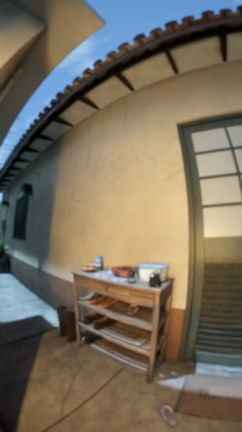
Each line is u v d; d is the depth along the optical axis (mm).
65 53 604
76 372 760
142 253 1204
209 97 947
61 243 1862
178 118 1122
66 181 1963
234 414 256
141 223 1240
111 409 458
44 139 2262
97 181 1595
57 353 946
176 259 1041
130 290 882
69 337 1157
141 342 845
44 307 1844
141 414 419
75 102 1599
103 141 1635
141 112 1367
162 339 885
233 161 900
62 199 1960
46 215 2194
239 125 856
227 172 928
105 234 1445
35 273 2273
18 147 2367
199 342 866
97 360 936
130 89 1415
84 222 1636
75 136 2034
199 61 891
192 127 1090
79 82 1297
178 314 953
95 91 1445
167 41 734
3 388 401
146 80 1273
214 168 988
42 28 337
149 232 1190
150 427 322
